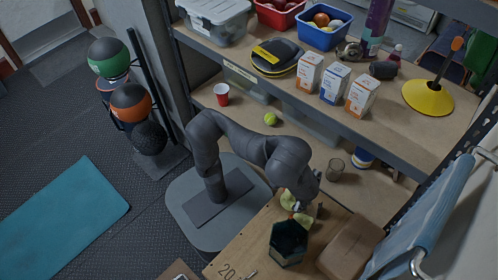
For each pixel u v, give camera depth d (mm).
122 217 1709
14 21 2527
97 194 1802
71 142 2081
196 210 1387
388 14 902
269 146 603
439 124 854
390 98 928
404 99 918
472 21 458
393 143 819
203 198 1424
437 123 857
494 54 890
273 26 1181
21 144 2094
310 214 1035
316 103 927
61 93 2423
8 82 2582
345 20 1098
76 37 2969
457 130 837
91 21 3036
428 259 572
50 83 2519
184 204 1409
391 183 1204
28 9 2569
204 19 1038
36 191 1836
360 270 910
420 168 765
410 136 832
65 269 1524
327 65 1040
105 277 1497
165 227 1662
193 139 758
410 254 499
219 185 1273
